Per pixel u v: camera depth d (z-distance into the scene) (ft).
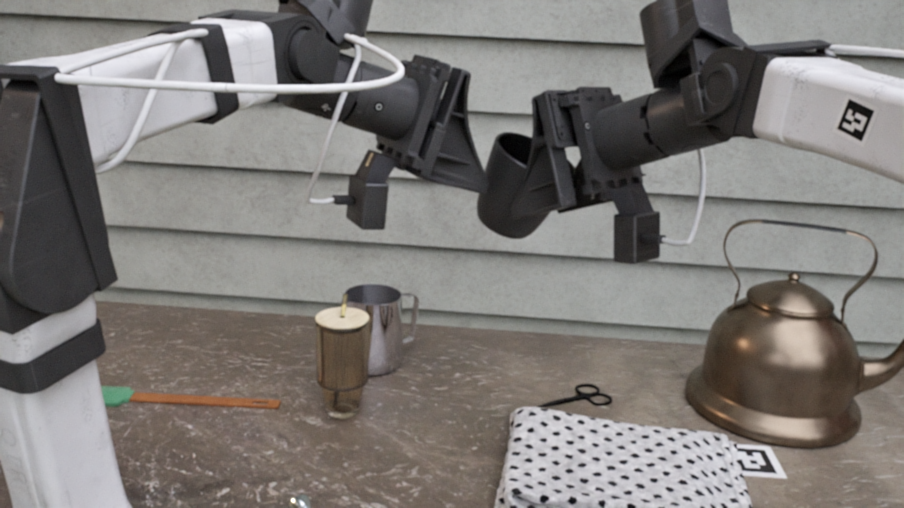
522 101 4.708
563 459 3.058
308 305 5.267
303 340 4.181
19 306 1.452
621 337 5.141
